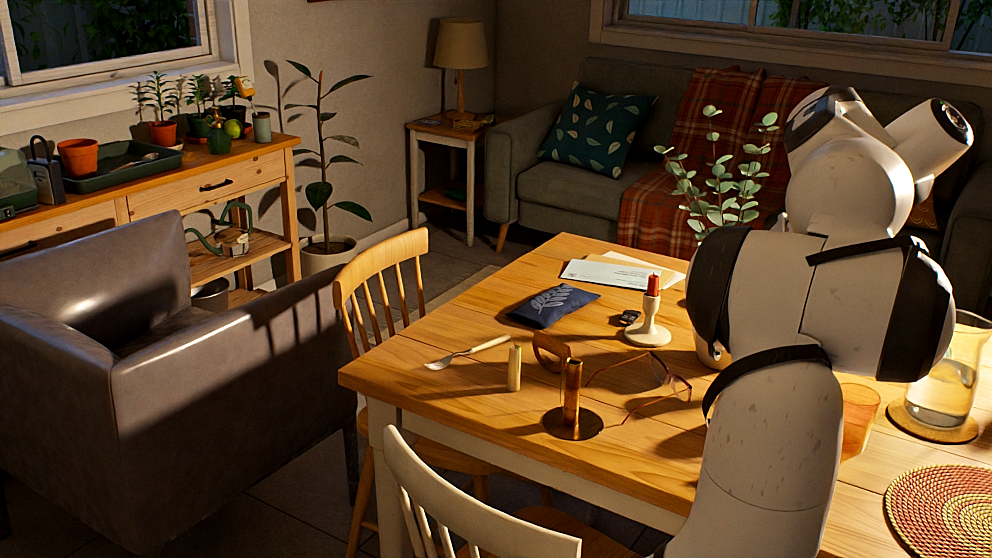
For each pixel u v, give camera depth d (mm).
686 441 1438
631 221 3696
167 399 1764
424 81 4295
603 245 2239
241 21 3228
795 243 734
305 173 3725
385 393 1576
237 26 3217
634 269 2072
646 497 1335
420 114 4330
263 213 3568
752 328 727
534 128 4032
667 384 1606
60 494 1909
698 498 763
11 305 1938
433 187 4577
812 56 3909
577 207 3821
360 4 3773
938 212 3529
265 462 2058
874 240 732
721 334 744
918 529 1239
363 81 3907
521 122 4013
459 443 1581
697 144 3936
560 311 1831
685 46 4202
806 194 763
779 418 672
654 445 1426
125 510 1762
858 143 788
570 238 2280
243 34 3250
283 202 3213
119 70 2955
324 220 3562
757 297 724
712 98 3882
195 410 1831
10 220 2306
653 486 1326
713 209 1489
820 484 695
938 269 705
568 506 2459
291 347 2036
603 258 2137
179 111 3100
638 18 4430
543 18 4569
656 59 4313
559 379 1614
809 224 758
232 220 3433
